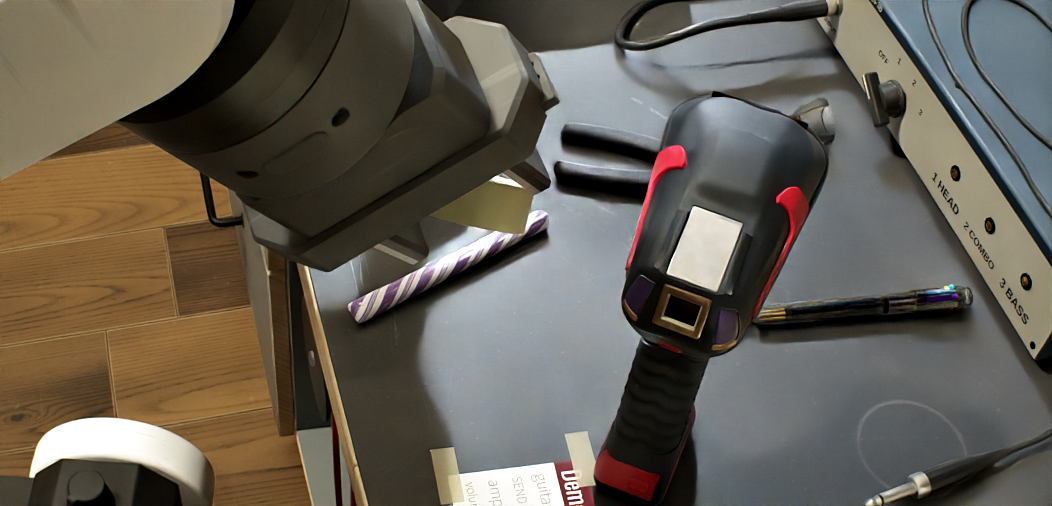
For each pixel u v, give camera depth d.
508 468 0.672
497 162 0.480
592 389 0.710
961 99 0.784
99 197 1.820
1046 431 0.708
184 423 1.596
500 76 0.472
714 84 0.882
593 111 0.853
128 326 1.682
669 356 0.596
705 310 0.545
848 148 0.854
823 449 0.698
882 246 0.800
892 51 0.837
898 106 0.831
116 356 1.649
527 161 0.522
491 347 0.722
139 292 1.719
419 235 0.559
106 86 0.319
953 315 0.769
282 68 0.368
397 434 0.679
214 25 0.319
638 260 0.556
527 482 0.668
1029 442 0.703
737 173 0.562
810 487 0.682
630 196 0.806
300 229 0.475
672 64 0.891
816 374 0.731
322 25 0.374
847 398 0.722
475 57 0.479
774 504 0.673
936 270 0.791
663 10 0.928
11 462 1.533
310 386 1.444
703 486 0.676
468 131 0.460
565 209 0.794
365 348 0.713
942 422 0.717
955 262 0.797
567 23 0.908
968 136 0.771
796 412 0.712
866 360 0.741
